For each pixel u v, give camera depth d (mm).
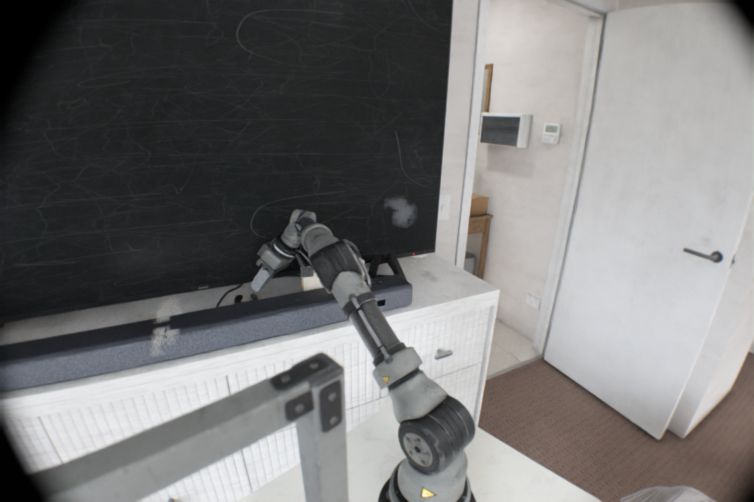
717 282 1435
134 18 668
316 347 889
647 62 1550
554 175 2258
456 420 515
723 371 1717
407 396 520
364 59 935
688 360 1579
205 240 896
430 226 1224
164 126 770
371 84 967
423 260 1368
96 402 672
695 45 1346
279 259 890
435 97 1072
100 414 694
